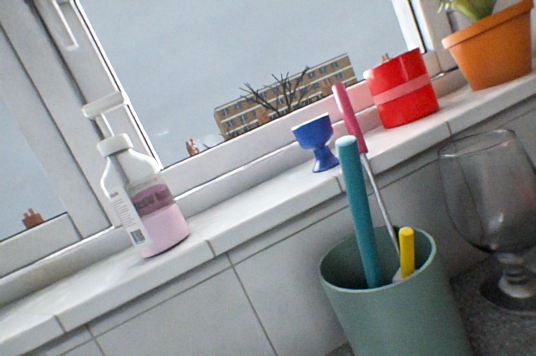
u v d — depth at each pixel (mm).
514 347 248
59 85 407
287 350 316
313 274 315
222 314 298
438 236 345
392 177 327
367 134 473
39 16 418
